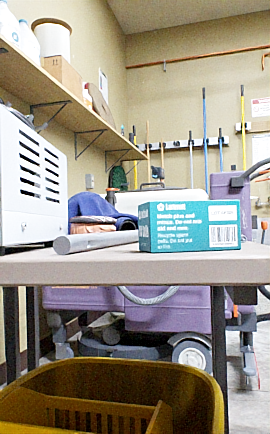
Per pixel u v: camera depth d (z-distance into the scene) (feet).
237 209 1.324
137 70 13.162
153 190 5.950
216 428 1.703
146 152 12.946
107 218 2.162
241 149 12.180
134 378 2.588
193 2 11.506
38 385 2.476
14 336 2.823
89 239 1.485
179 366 2.497
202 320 5.449
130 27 12.826
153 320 5.647
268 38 11.983
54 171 1.962
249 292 1.258
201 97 12.546
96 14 10.331
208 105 12.481
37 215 1.665
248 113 12.130
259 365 6.110
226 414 2.557
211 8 11.848
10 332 2.828
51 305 6.113
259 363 6.199
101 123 7.928
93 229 2.127
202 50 12.550
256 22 12.087
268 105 11.960
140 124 13.115
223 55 12.362
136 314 5.720
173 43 12.821
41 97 6.300
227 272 1.080
